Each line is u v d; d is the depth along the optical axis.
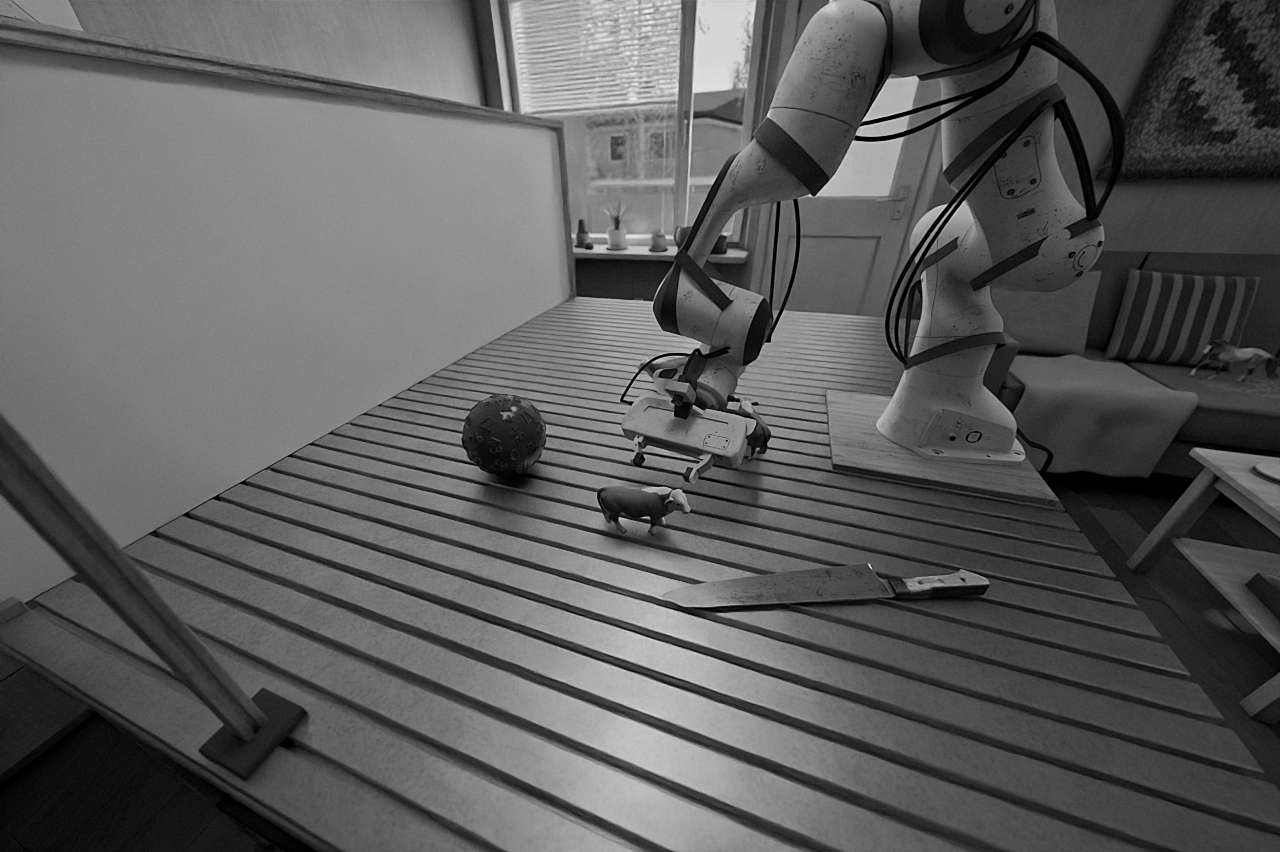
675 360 1.019
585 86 2.482
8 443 0.244
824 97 0.484
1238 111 1.654
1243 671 1.139
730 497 0.694
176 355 0.654
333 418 0.910
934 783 0.368
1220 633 1.231
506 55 2.521
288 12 1.571
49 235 0.525
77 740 1.069
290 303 0.795
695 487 0.719
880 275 2.356
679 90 2.327
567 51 2.443
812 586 0.532
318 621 0.518
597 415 0.940
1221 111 1.668
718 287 0.619
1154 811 0.348
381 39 1.917
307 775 0.384
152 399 0.637
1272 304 1.706
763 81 2.190
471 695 0.440
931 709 0.417
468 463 0.806
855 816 0.350
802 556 0.589
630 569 0.574
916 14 0.448
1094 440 1.621
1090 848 0.330
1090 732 0.397
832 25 0.466
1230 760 0.376
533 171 1.446
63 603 0.551
